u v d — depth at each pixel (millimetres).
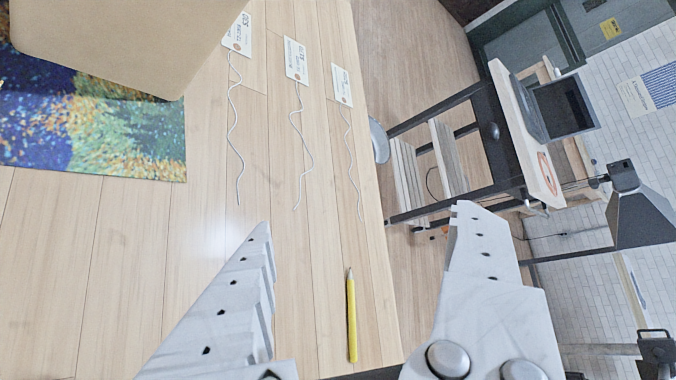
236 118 286
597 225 3446
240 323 66
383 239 381
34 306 160
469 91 1566
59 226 178
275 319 253
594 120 1452
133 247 200
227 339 63
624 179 1785
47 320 162
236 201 262
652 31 3344
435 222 1991
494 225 94
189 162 244
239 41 317
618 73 3514
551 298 3648
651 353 1487
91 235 187
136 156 217
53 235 175
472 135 3653
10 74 181
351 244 340
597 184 1887
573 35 4260
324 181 341
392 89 2599
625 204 1872
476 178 3310
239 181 269
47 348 159
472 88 1556
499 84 1437
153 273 204
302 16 408
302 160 328
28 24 169
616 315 3205
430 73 3330
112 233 195
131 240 201
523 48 4734
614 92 3516
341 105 406
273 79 336
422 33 3560
